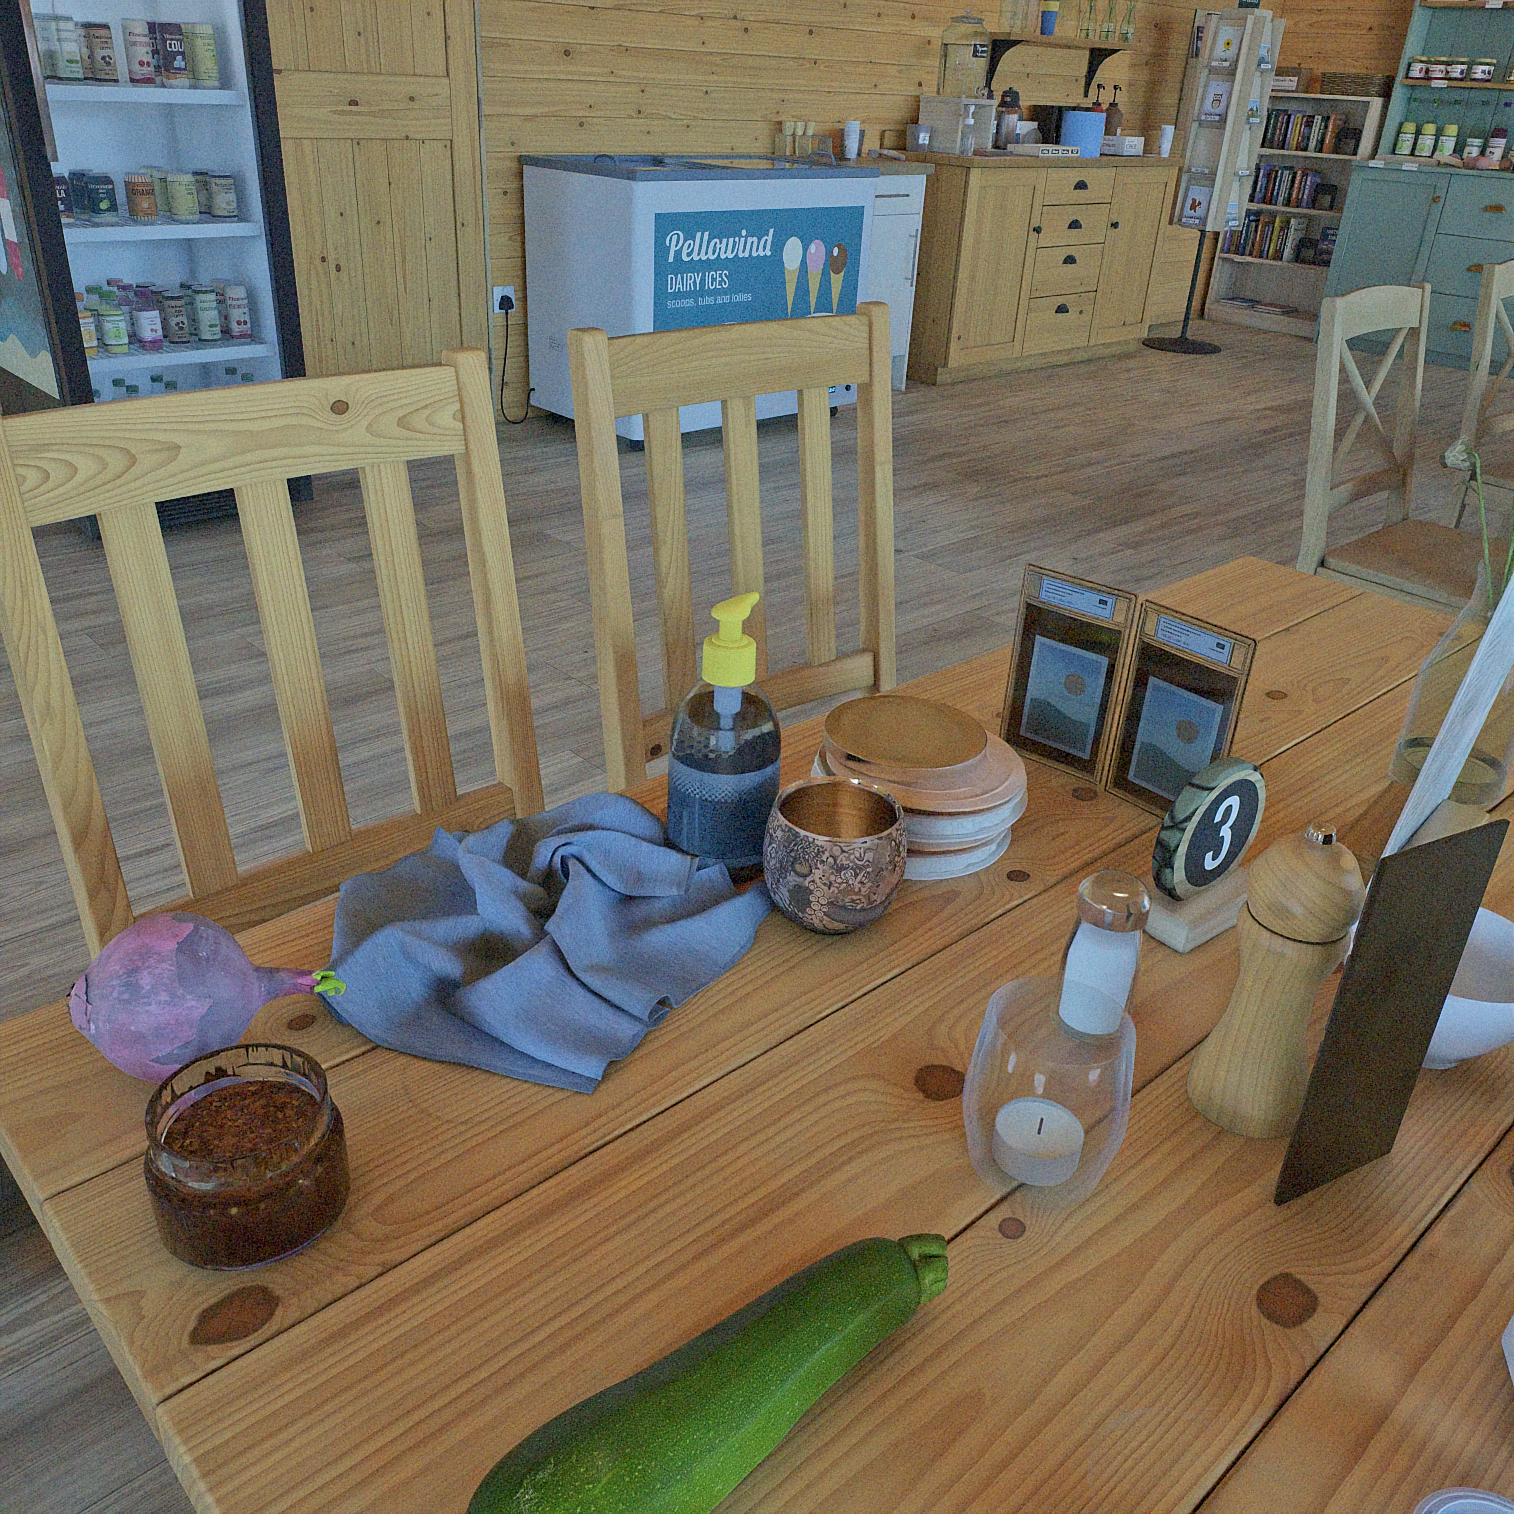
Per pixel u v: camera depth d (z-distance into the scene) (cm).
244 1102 52.3
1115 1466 44.6
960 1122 59.0
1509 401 594.9
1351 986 50.2
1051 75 604.3
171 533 346.8
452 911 71.3
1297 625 116.9
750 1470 41.6
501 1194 53.9
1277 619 118.0
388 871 74.5
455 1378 46.4
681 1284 50.4
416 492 389.8
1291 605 121.4
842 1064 62.1
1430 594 218.7
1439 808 80.5
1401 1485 44.5
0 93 287.3
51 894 199.2
